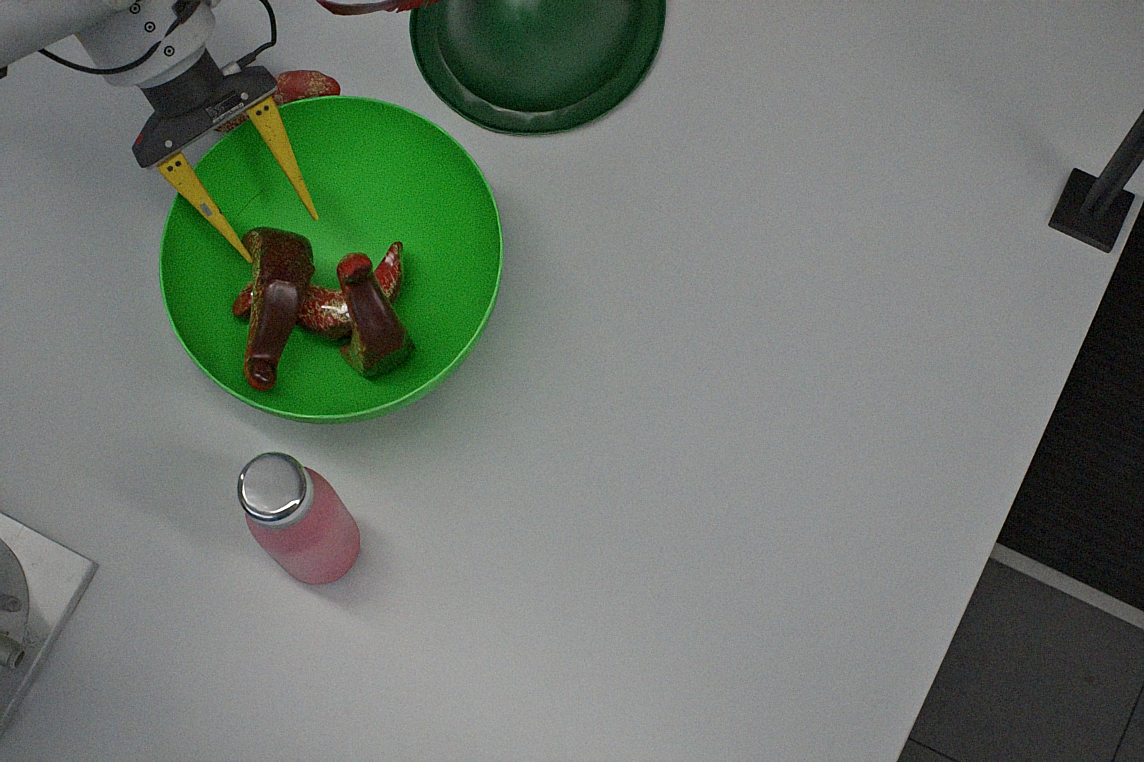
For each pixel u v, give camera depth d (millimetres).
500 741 1408
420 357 1475
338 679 1426
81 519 1471
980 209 1534
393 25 1601
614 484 1469
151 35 1275
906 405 1483
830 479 1466
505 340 1509
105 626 1444
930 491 1460
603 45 1536
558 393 1493
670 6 1600
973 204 1535
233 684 1427
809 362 1496
